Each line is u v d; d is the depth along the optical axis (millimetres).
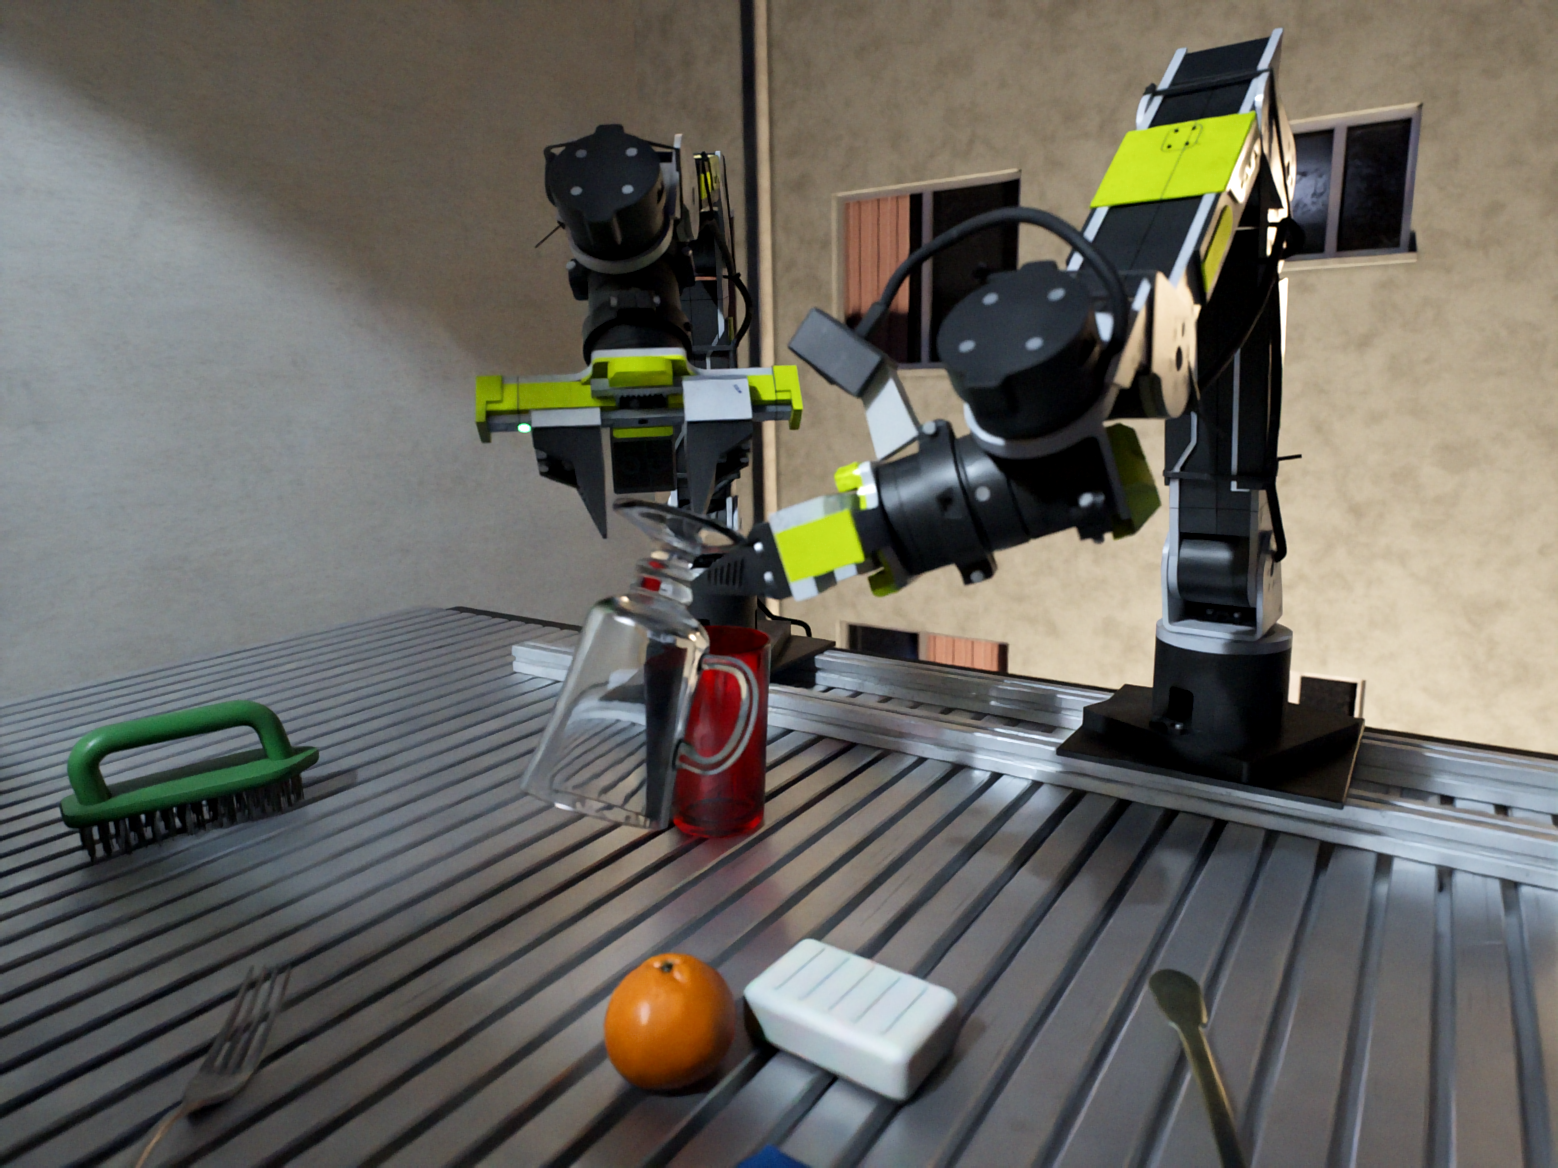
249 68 1684
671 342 582
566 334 2343
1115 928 561
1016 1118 419
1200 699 717
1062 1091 435
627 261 570
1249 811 681
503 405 564
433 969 535
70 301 1497
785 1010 455
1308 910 599
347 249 1862
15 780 810
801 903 595
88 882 639
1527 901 581
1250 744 695
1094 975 518
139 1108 435
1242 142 520
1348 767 689
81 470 1529
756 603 1011
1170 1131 410
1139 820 697
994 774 788
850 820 706
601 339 580
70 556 1527
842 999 457
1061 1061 454
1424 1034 467
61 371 1495
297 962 551
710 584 480
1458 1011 483
